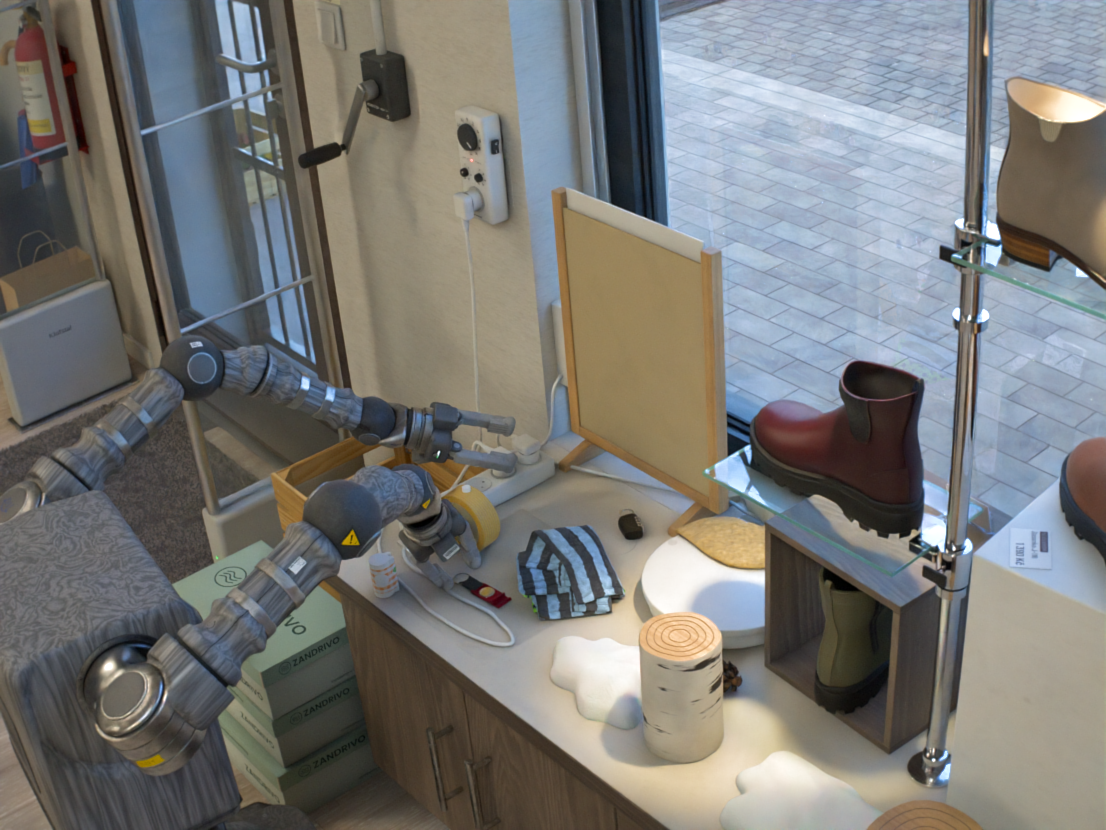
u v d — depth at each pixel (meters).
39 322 3.769
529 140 2.348
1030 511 1.636
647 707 1.903
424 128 2.540
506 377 2.642
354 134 2.731
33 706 1.691
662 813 1.847
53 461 2.029
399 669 2.335
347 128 2.591
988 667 1.630
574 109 2.384
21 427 3.847
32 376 3.809
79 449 2.060
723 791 1.869
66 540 1.867
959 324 1.529
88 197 3.986
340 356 3.123
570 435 2.618
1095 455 1.596
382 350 2.966
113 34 2.408
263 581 1.725
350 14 2.584
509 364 2.618
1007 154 1.384
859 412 1.660
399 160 2.643
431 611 2.225
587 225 2.316
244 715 2.599
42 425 3.858
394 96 2.516
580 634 2.161
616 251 2.283
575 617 2.195
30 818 2.624
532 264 2.445
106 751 1.773
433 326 2.773
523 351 2.567
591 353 2.440
